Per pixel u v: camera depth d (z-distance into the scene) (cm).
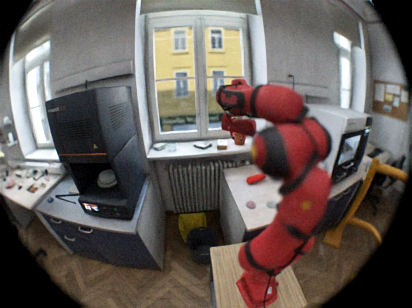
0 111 76.2
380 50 92.1
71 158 59.3
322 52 113.0
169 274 92.1
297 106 28.2
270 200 88.0
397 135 87.0
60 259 68.8
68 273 58.5
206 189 161.0
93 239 72.4
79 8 74.1
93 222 67.5
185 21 120.0
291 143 24.5
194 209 157.6
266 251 26.3
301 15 99.1
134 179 93.2
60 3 64.6
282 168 24.1
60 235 71.2
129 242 74.1
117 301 53.1
